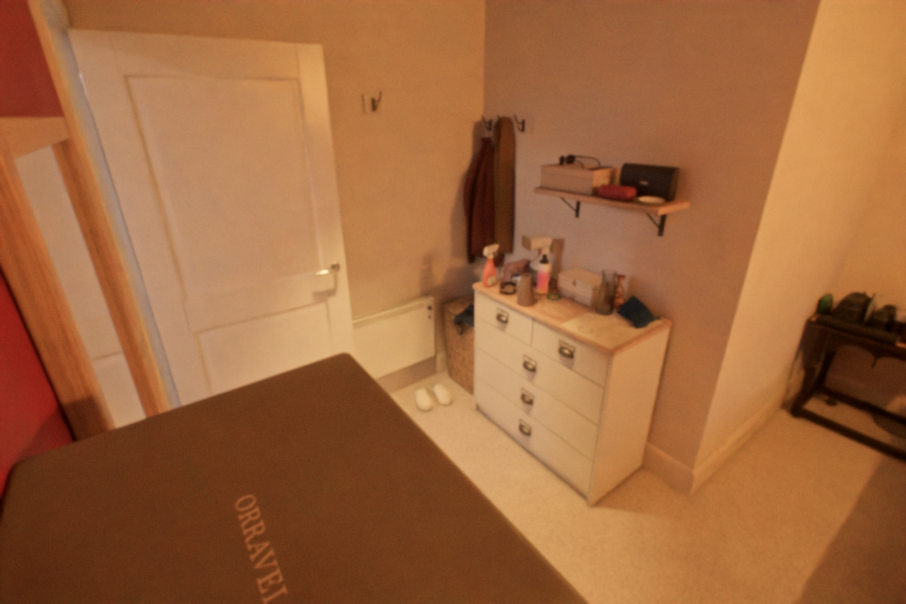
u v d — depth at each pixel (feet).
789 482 6.992
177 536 0.619
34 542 0.614
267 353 6.921
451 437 8.084
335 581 0.556
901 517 6.367
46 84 2.317
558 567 5.756
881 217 7.887
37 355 1.032
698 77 5.353
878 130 6.995
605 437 6.192
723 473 7.185
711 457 6.932
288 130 6.068
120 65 4.873
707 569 5.698
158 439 0.806
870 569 5.663
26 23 2.222
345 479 0.710
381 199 7.945
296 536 0.616
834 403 8.647
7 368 0.846
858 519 6.348
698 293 5.970
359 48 6.900
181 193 5.588
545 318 6.455
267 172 6.085
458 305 9.220
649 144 6.053
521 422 7.571
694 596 5.386
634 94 6.065
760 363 7.071
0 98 1.337
